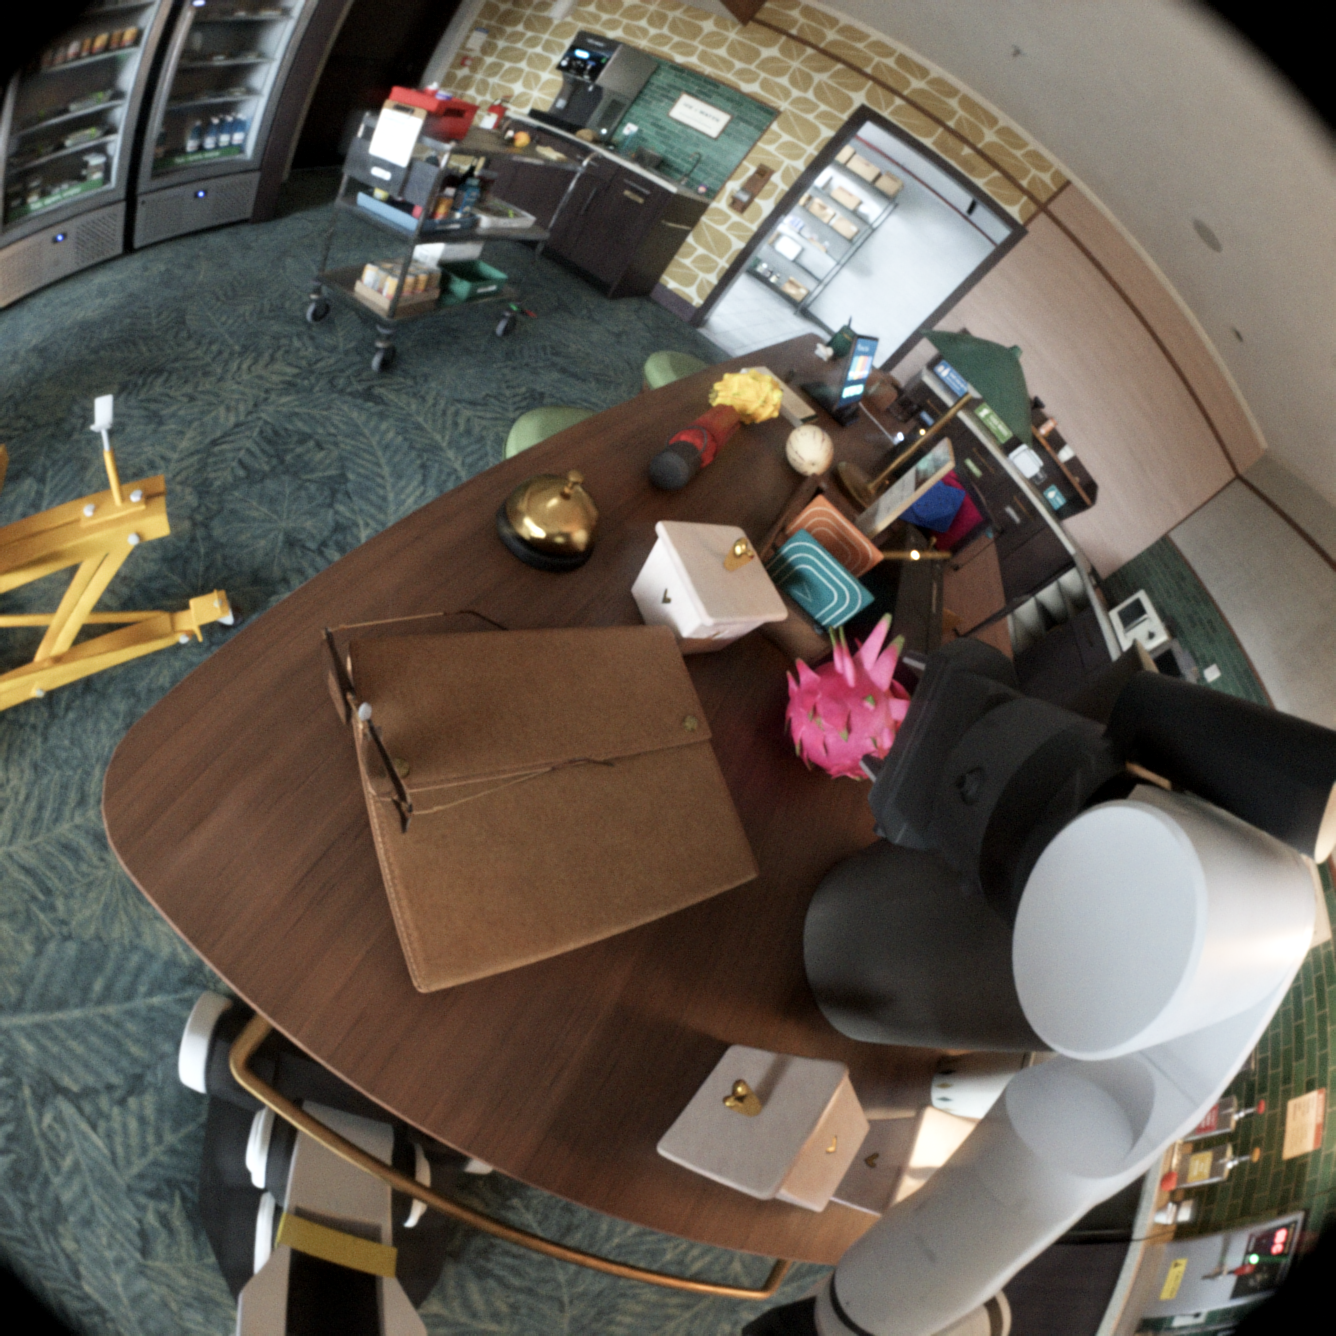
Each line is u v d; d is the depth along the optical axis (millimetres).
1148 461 2469
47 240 701
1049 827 142
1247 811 84
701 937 347
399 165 1058
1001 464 2673
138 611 852
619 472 549
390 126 956
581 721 336
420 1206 346
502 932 256
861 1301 103
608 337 2715
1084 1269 418
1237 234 685
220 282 1500
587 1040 276
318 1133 203
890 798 272
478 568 402
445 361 1923
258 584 1147
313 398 1496
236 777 247
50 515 506
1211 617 1966
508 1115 231
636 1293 707
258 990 201
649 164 2473
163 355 1217
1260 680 1473
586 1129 245
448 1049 237
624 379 2523
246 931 213
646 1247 798
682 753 371
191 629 949
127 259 1245
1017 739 177
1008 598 3146
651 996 309
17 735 630
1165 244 1326
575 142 1496
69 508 533
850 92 1868
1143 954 74
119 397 1065
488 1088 235
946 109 1686
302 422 1431
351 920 247
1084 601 2810
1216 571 2051
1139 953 75
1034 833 145
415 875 249
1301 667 1238
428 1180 382
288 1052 618
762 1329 114
